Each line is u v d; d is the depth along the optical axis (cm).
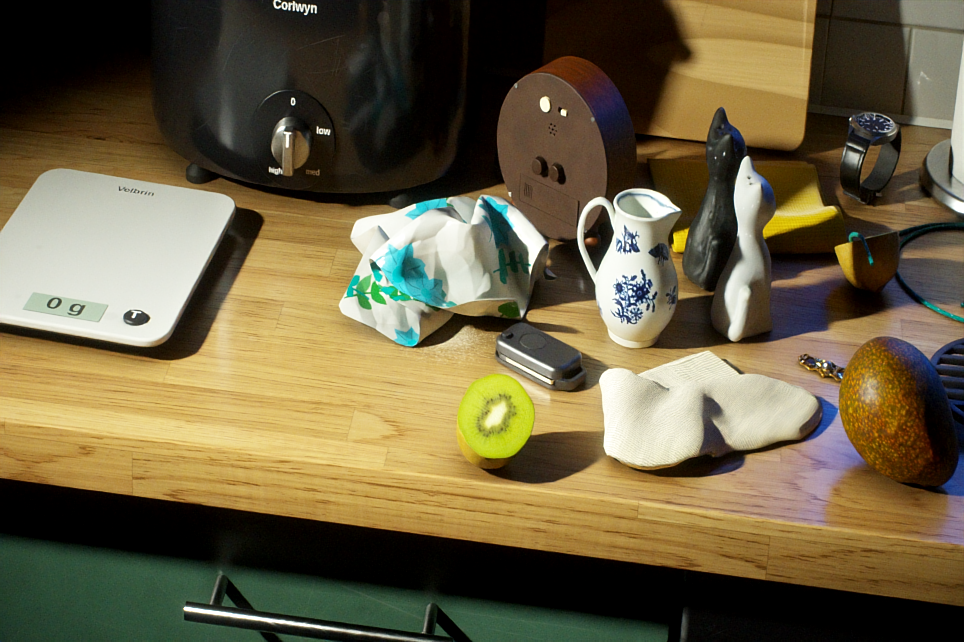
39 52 222.3
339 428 174.5
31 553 181.3
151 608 181.8
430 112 200.0
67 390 176.3
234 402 176.4
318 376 180.0
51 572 181.7
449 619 179.1
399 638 175.2
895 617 174.0
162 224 193.2
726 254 193.9
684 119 214.6
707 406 176.2
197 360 180.8
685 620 175.0
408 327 185.6
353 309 185.6
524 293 189.8
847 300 194.3
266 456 171.2
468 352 184.1
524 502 170.2
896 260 193.4
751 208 183.9
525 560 176.5
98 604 182.2
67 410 174.1
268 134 198.3
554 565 176.4
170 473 172.7
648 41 213.7
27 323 180.2
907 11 218.0
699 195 205.2
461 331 186.6
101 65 220.9
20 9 228.0
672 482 171.5
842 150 216.3
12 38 224.4
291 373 180.1
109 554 180.5
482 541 171.7
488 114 217.7
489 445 168.9
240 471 171.9
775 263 198.5
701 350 186.5
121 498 178.6
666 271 184.1
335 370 180.8
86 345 181.5
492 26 223.1
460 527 171.5
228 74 197.6
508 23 222.8
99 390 176.6
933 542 167.6
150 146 208.5
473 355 183.8
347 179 199.6
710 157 190.8
